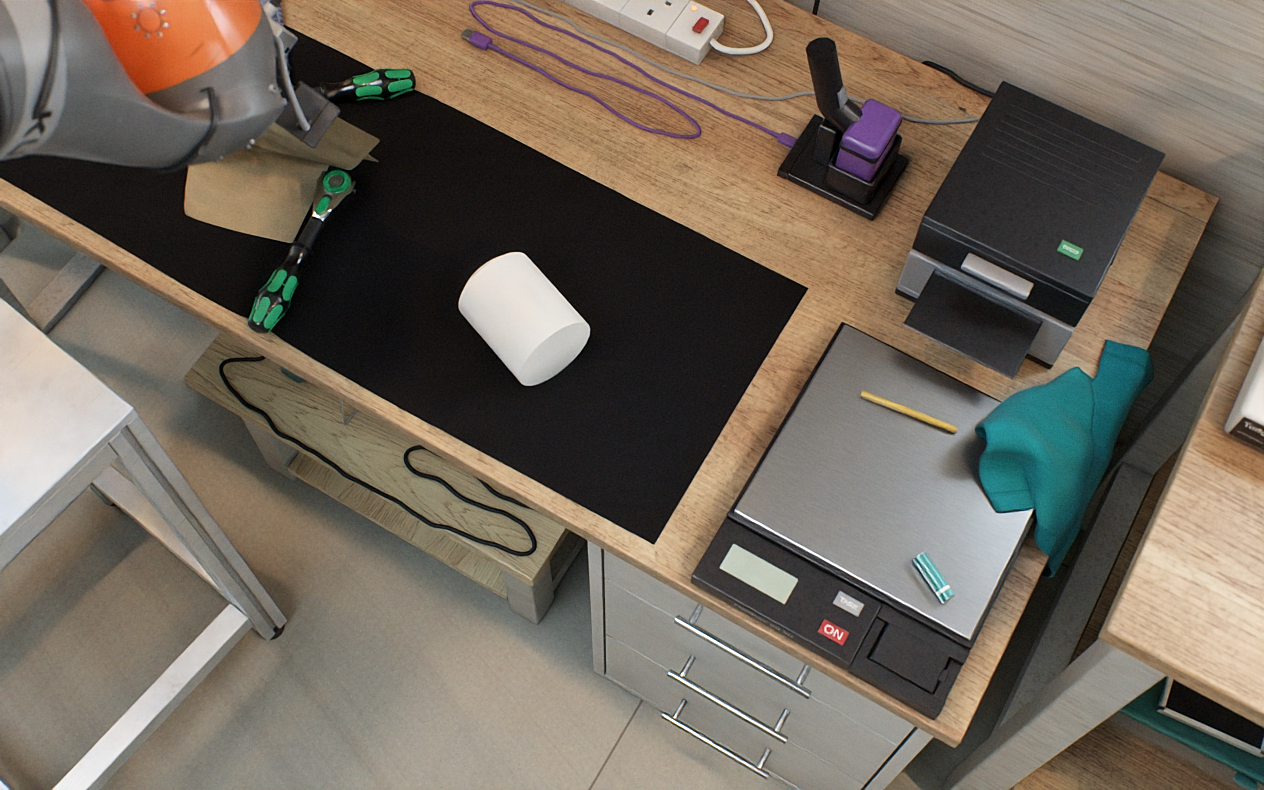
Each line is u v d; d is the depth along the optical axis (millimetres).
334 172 1531
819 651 1310
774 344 1476
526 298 1394
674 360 1465
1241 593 1192
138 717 1887
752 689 1670
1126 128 1604
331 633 2084
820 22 1675
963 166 1401
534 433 1425
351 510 2172
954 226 1368
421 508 1814
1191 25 1440
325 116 1225
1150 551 1208
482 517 1809
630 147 1589
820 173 1561
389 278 1506
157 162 1029
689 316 1489
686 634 1632
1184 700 1700
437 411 1435
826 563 1336
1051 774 1758
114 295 2340
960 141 1598
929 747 2018
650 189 1563
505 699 2042
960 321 1400
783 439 1388
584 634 2088
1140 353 1470
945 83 1636
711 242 1531
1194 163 1591
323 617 2095
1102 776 1758
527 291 1398
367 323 1481
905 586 1320
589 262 1518
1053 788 1750
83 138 956
